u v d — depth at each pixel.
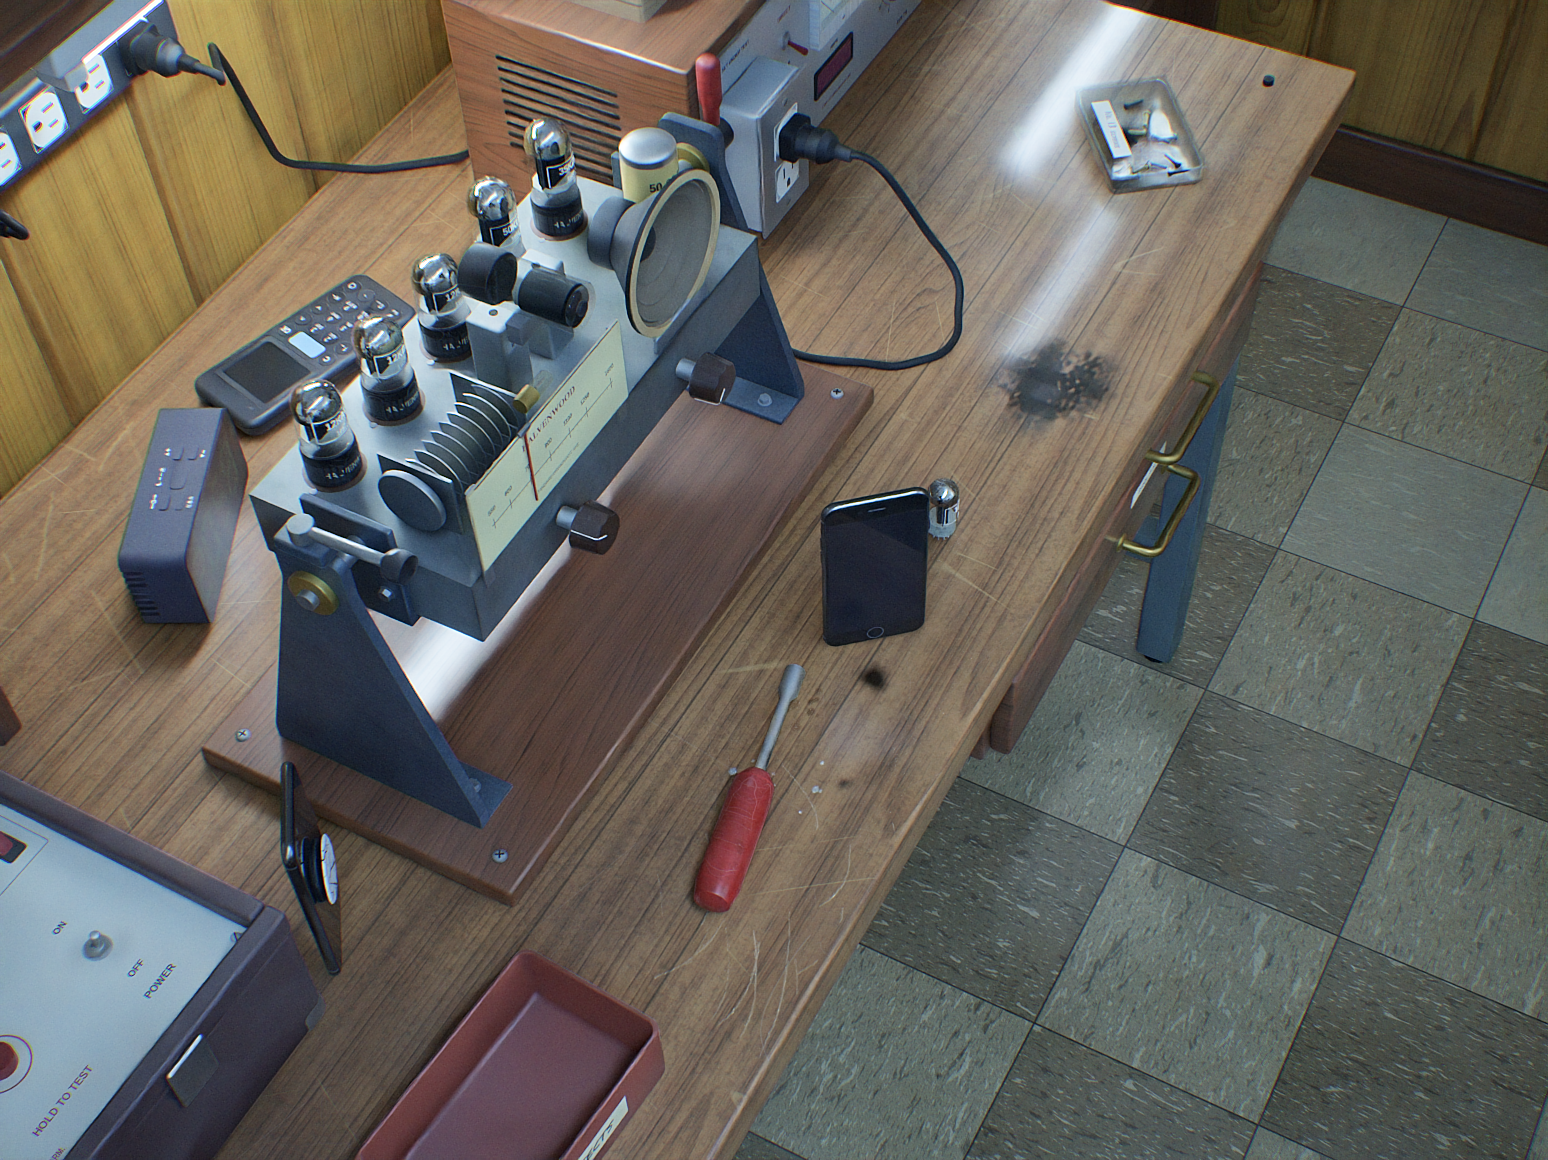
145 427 1.464
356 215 1.603
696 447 1.411
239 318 1.533
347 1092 1.136
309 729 1.239
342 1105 1.131
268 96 1.559
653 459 1.405
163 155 1.484
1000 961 2.044
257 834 1.245
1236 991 2.016
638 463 1.403
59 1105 1.022
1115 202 1.585
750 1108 1.138
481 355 1.165
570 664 1.296
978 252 1.554
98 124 1.406
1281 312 2.614
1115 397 1.454
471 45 1.492
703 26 1.437
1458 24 2.523
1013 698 1.508
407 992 1.174
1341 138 2.708
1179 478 2.030
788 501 1.378
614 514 1.158
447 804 1.219
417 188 1.621
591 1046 1.146
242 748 1.263
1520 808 2.138
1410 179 2.702
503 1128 1.117
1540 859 2.099
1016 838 2.134
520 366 1.176
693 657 1.319
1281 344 2.578
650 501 1.381
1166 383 1.461
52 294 1.431
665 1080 1.135
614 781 1.261
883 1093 1.959
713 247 1.227
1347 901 2.075
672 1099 1.128
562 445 1.133
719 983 1.172
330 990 1.176
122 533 1.401
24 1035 1.047
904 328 1.504
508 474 1.088
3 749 1.290
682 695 1.301
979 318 1.508
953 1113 1.944
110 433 1.462
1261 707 2.229
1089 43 1.712
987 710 1.308
